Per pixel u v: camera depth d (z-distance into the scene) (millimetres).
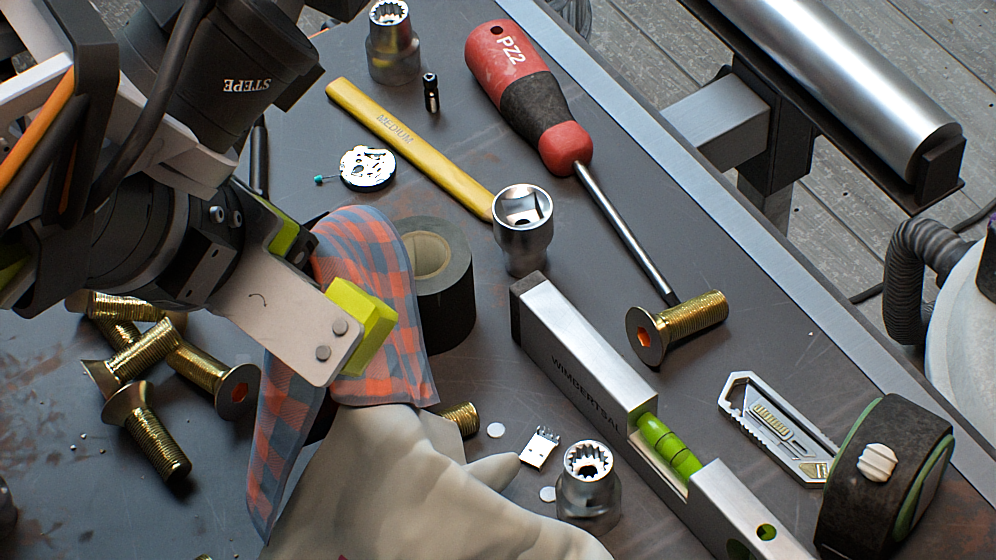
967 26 2147
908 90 938
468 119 1004
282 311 662
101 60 505
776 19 981
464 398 890
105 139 562
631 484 856
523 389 892
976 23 2150
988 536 831
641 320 886
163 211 609
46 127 505
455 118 1005
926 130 921
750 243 942
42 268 558
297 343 659
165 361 909
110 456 874
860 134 952
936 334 1417
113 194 576
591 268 937
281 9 640
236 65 572
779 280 926
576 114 1004
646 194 967
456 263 878
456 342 906
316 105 1015
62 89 505
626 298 924
